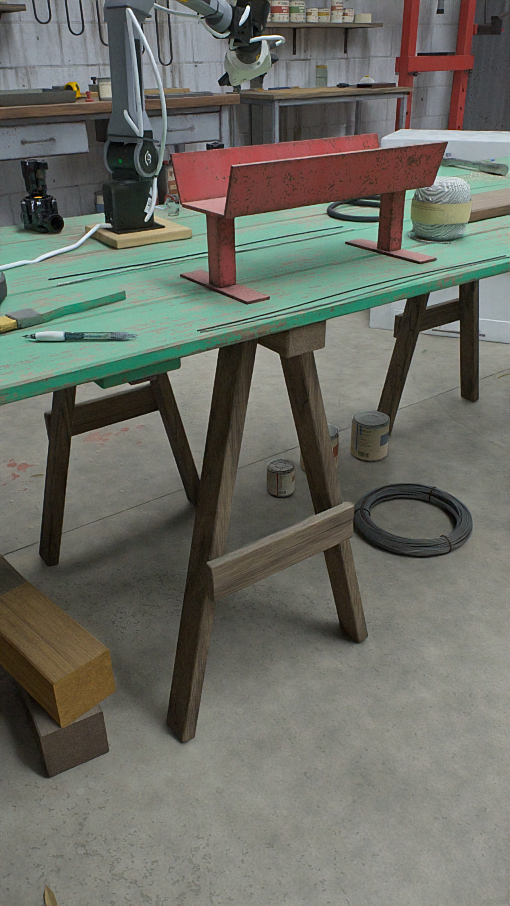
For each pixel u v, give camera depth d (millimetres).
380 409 2283
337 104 4967
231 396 1072
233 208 965
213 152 1067
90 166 4149
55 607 1310
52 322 952
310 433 1209
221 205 1027
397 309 3095
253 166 939
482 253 1232
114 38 1218
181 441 1805
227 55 1571
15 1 3619
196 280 1097
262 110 4634
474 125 5462
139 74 1246
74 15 3797
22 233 1419
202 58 4287
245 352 1047
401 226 1223
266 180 966
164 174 4160
